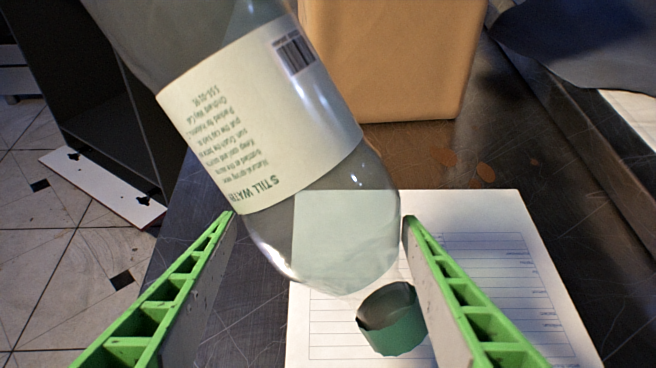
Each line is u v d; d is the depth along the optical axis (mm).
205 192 356
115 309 1310
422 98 413
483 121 435
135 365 102
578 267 304
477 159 391
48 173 1757
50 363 1189
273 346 260
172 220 334
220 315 275
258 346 260
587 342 263
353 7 349
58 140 1918
